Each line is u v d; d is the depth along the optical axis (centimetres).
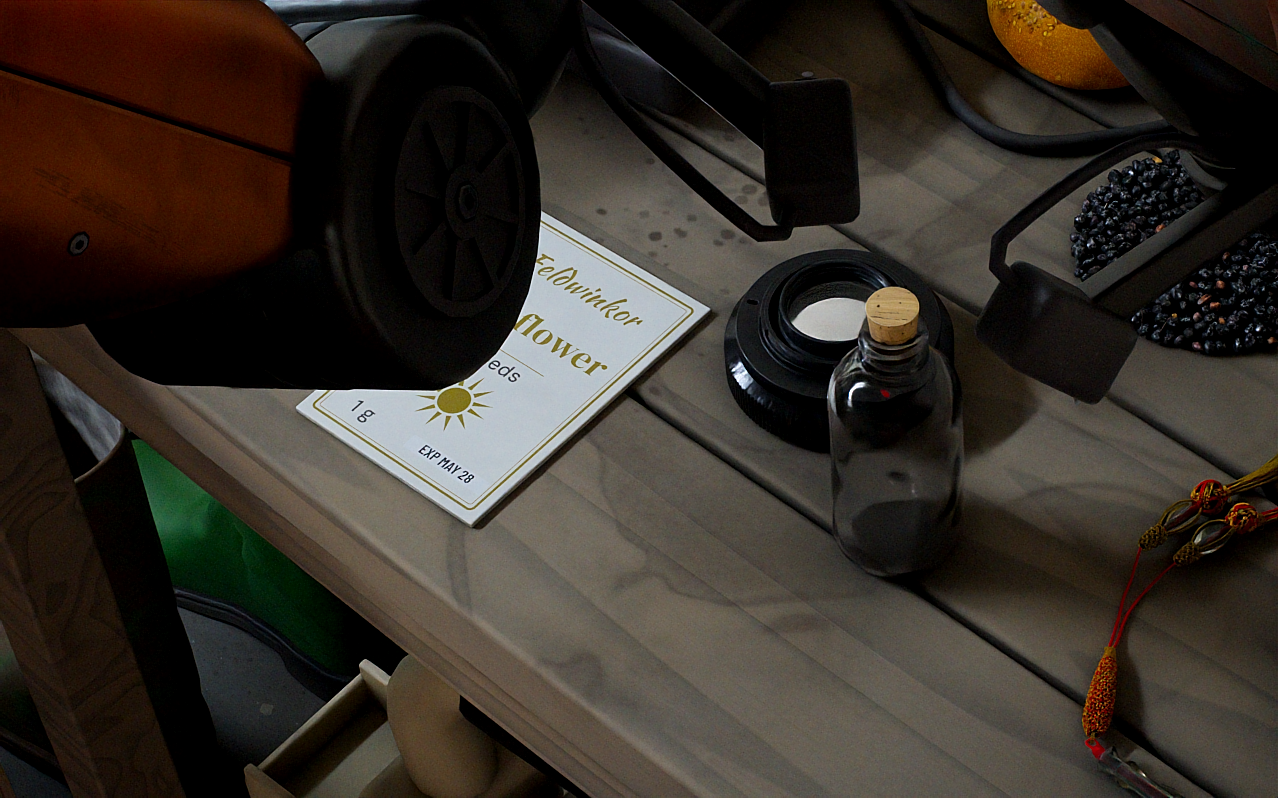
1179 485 89.3
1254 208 56.9
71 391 158.9
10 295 44.7
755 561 88.7
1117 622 85.8
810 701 85.1
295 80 48.9
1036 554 88.0
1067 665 85.1
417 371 51.3
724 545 89.2
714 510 90.2
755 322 92.4
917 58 103.2
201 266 47.3
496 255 52.9
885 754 83.6
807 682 85.5
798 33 104.6
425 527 90.6
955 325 94.5
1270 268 94.4
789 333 91.1
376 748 147.3
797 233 97.8
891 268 93.5
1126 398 91.9
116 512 153.6
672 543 89.4
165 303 47.6
